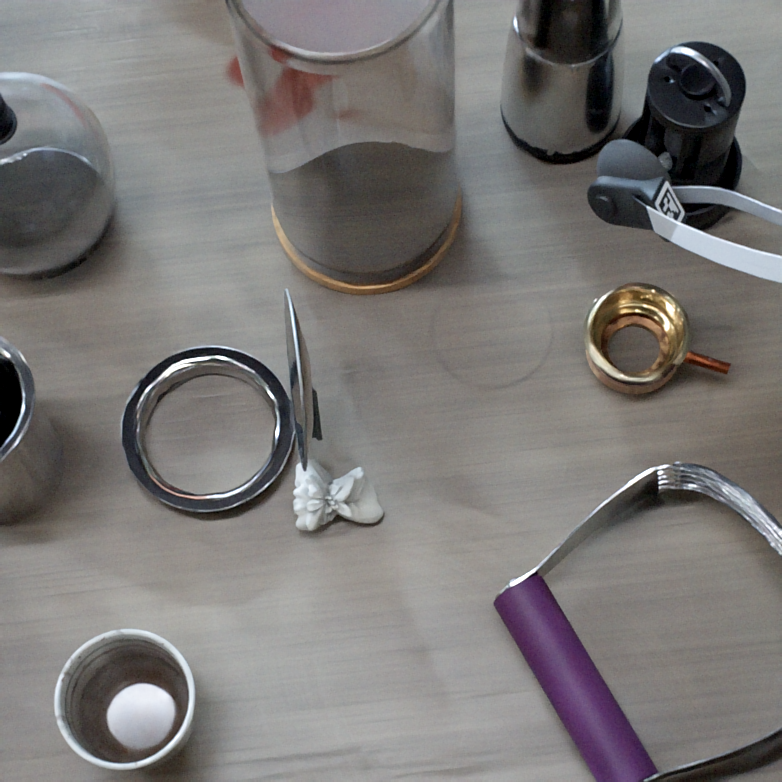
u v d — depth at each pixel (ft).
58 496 3.313
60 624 3.238
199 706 3.182
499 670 3.179
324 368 3.368
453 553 3.248
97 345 3.401
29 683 3.208
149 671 3.167
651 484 3.184
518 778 3.120
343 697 3.176
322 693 3.180
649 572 3.222
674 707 3.146
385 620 3.215
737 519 3.245
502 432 3.314
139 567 3.265
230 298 3.419
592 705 3.051
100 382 3.378
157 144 3.526
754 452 3.282
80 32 3.610
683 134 3.119
